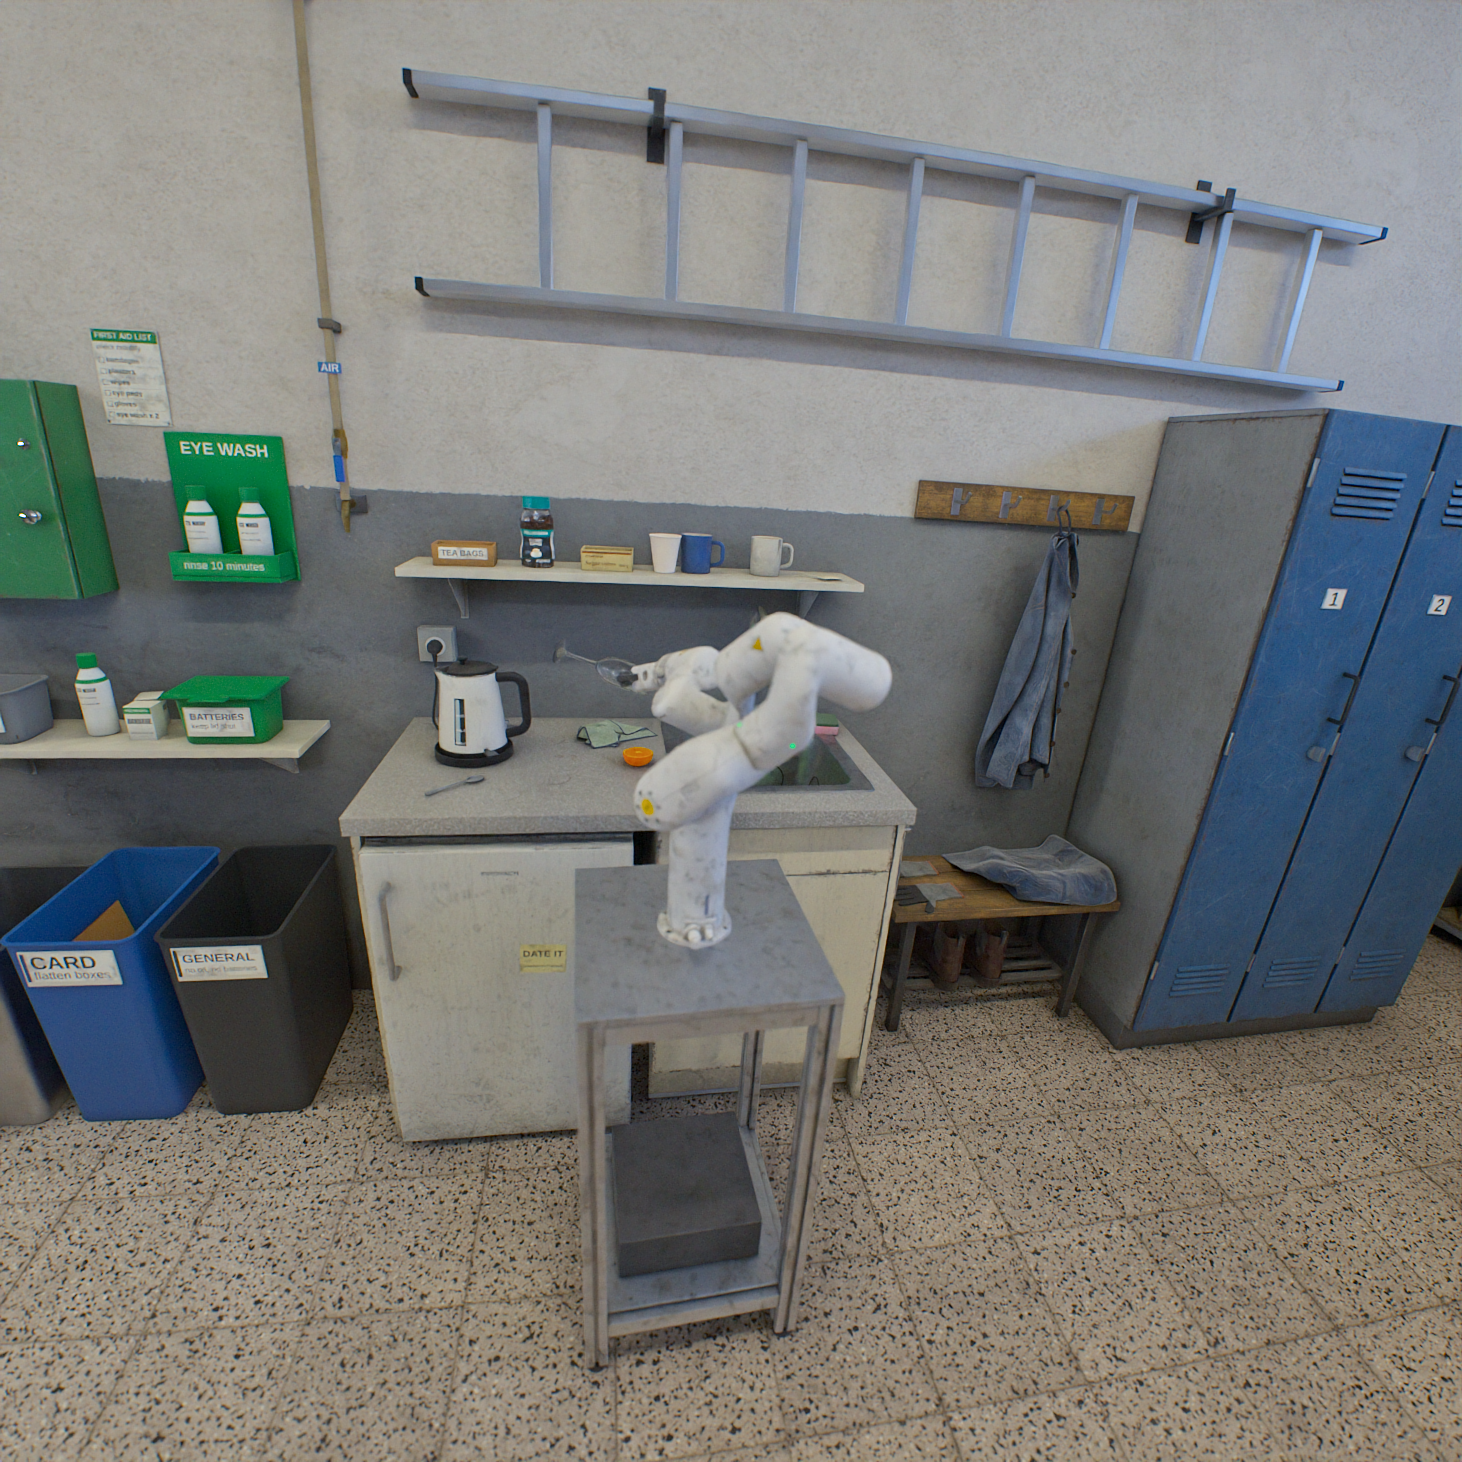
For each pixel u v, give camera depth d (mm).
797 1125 1213
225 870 1857
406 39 1433
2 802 1847
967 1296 1479
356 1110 1811
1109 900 2102
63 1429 1154
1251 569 1710
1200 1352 1391
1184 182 1766
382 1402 1240
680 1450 1208
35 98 1365
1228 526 1775
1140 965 2078
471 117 1499
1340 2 1668
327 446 1681
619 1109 1768
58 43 1341
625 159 1571
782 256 1690
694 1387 1299
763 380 1783
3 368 1518
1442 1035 2298
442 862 1453
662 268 1660
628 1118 1785
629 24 1484
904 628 2081
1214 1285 1517
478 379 1682
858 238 1702
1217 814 1851
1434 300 1978
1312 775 1858
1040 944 2572
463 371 1671
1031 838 2429
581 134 1542
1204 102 1706
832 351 1784
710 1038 1790
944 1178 1738
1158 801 2013
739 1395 1291
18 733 1631
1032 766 2183
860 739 2188
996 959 2165
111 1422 1172
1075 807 2381
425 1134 1701
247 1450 1157
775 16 1518
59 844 1912
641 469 1813
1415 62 1742
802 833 1617
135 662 1780
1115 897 2111
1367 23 1693
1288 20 1666
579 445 1770
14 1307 1319
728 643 2014
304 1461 1152
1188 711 1907
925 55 1586
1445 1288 1519
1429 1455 1229
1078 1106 1966
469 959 1545
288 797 1969
